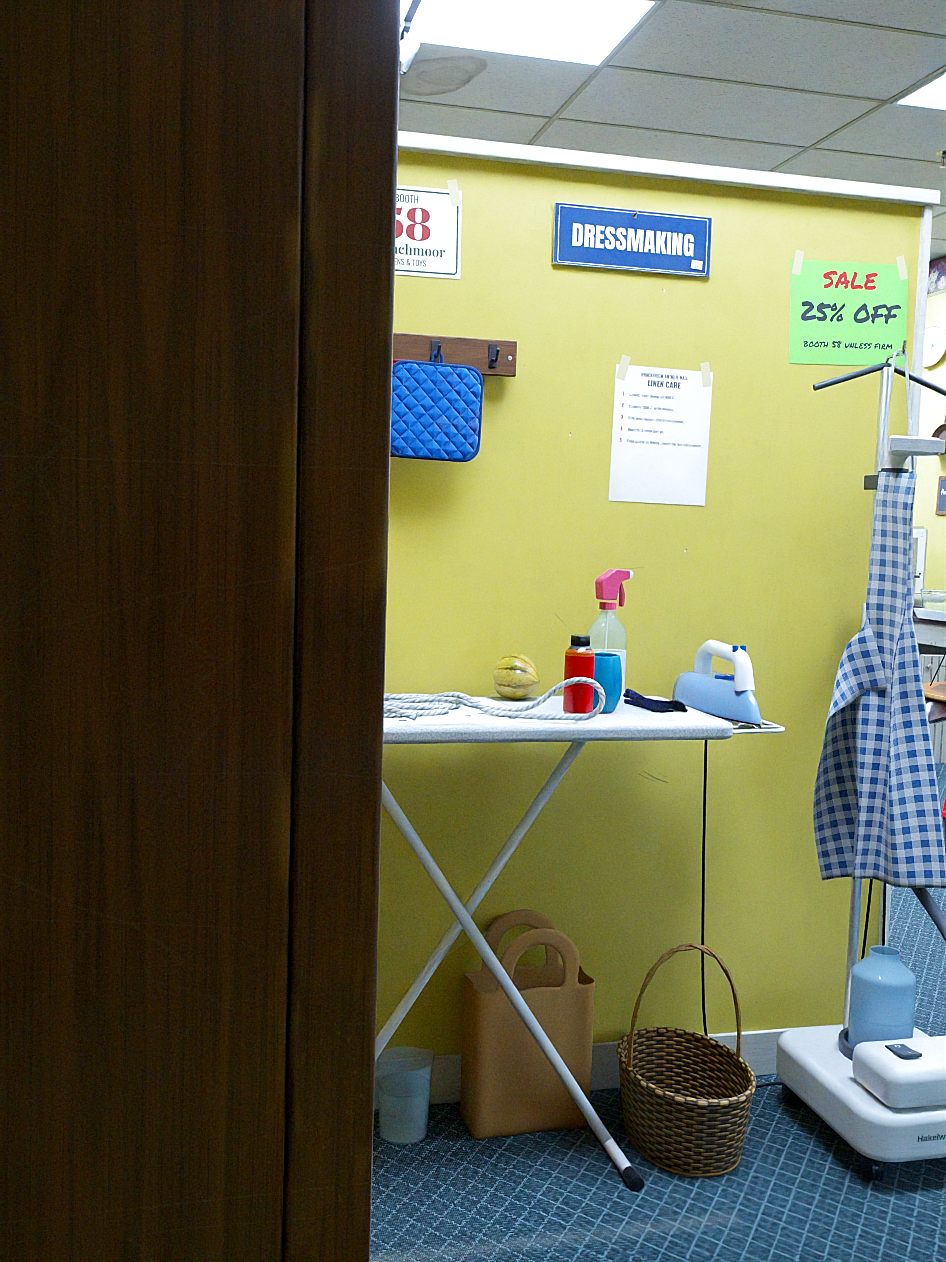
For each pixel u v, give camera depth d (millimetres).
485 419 2377
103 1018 253
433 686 2398
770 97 4808
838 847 2516
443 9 4058
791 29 4166
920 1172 2259
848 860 2512
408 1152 2271
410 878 2420
